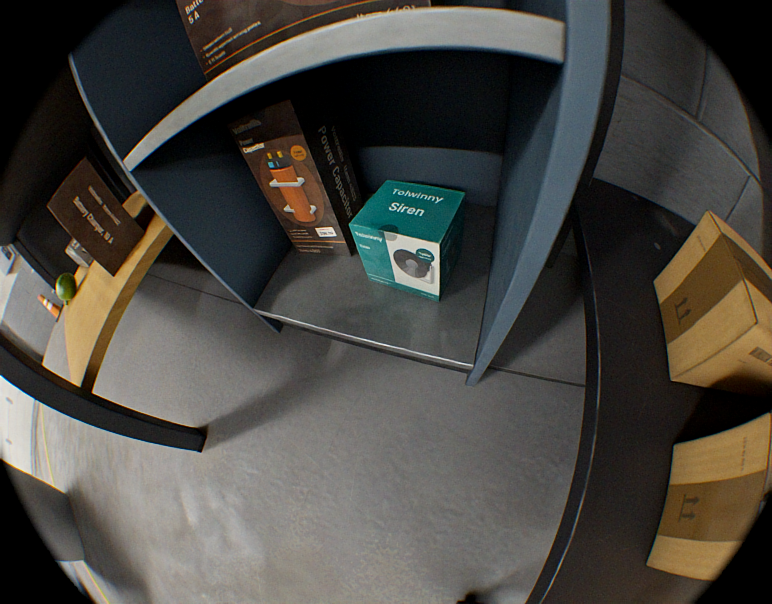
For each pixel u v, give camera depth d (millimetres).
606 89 143
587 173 260
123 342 584
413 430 366
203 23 74
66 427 426
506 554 241
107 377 521
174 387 461
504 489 297
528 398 359
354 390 411
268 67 66
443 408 376
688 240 120
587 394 171
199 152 221
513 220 175
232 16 79
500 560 237
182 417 420
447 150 372
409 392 397
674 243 206
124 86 72
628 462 119
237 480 347
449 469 328
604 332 175
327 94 242
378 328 348
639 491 102
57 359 743
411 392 396
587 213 247
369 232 288
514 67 167
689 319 120
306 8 88
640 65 96
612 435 134
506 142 292
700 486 52
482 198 436
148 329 580
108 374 526
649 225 227
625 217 238
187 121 93
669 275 155
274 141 240
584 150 66
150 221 327
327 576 252
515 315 180
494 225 417
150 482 337
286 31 108
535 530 251
